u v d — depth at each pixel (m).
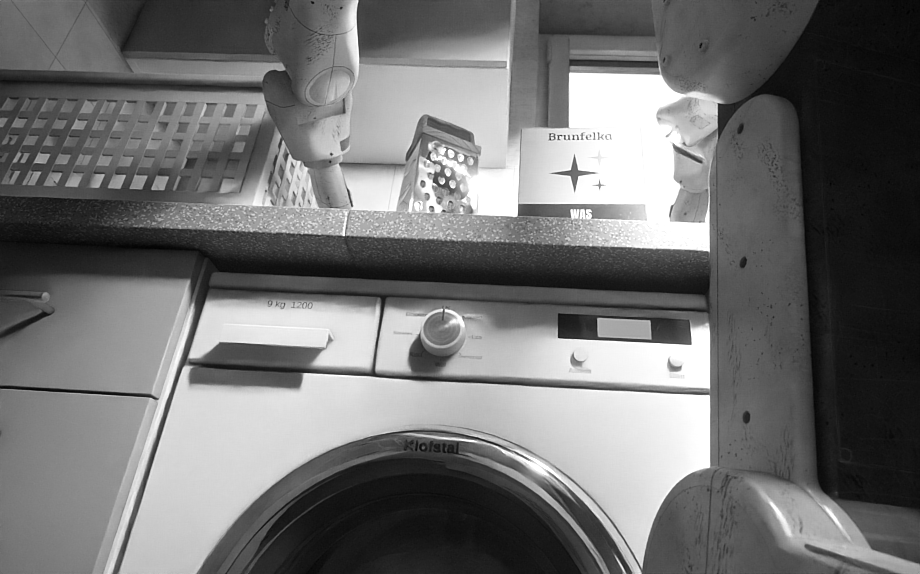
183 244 0.737
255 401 0.669
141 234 0.723
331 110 0.797
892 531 0.291
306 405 0.665
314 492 0.578
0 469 0.624
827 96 0.380
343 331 0.701
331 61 0.697
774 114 0.387
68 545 0.588
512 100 1.643
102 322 0.699
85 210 0.724
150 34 1.301
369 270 0.761
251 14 1.322
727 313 0.402
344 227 0.703
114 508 0.603
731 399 0.382
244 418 0.660
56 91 0.882
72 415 0.648
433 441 0.596
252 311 0.716
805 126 0.374
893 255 0.357
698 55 0.430
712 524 0.323
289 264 0.762
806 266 0.352
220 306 0.720
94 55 1.212
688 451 0.630
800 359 0.334
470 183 0.844
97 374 0.670
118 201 0.729
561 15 1.905
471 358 0.680
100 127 1.239
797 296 0.345
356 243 0.707
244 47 1.274
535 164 0.853
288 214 0.713
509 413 0.654
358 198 1.497
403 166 1.539
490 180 1.511
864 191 0.365
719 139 0.449
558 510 0.561
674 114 0.944
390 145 1.480
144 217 0.717
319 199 0.878
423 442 0.595
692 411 0.650
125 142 0.833
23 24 1.037
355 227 0.702
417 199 0.790
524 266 0.727
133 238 0.732
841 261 0.348
